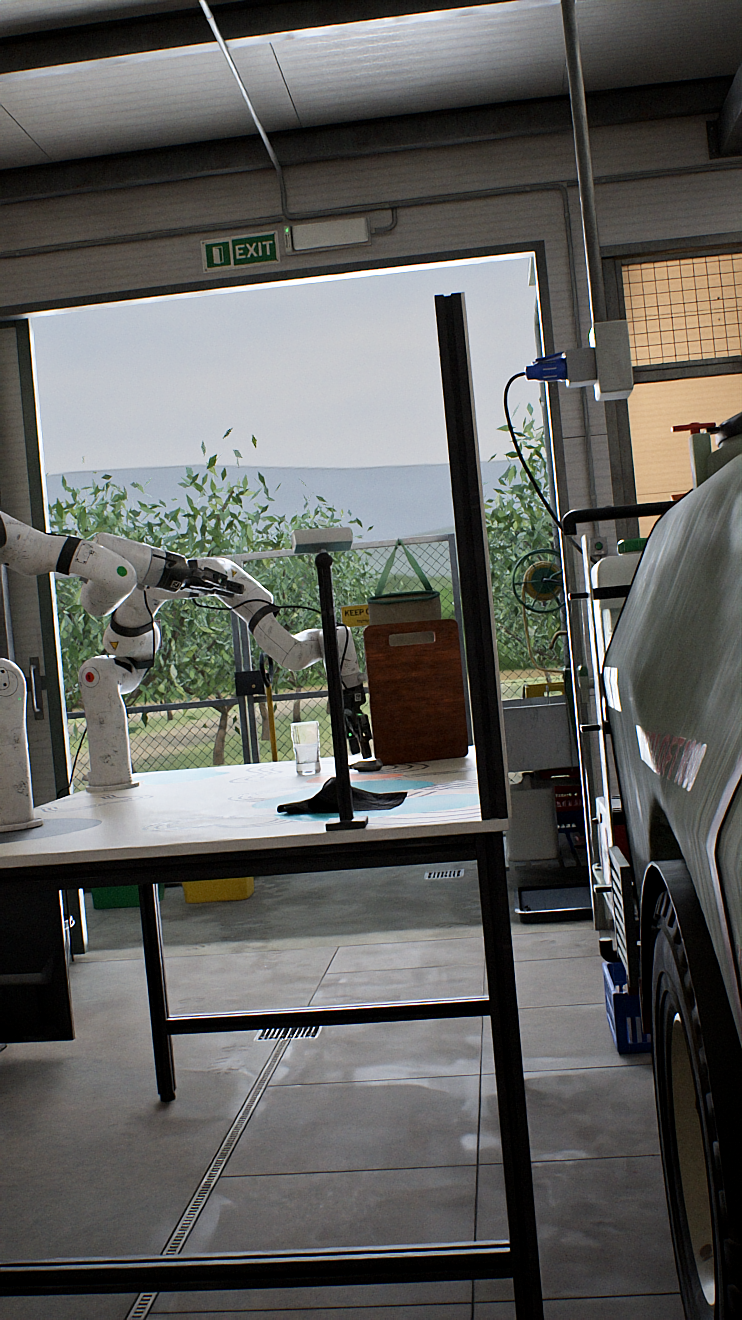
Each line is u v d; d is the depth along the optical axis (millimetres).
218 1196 2725
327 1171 2812
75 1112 3344
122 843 1981
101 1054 3853
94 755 2974
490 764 1888
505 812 1878
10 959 3878
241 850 1915
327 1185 2735
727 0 4131
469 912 5481
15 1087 3597
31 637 5243
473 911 5494
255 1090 3411
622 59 4513
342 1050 3690
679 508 2162
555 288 4907
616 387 2745
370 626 2970
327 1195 2683
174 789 2842
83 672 2967
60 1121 3283
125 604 2938
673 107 4779
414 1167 2792
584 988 4116
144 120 4678
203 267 5042
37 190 4983
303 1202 2657
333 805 2169
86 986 4742
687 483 7116
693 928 1592
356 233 4924
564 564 4914
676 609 1890
